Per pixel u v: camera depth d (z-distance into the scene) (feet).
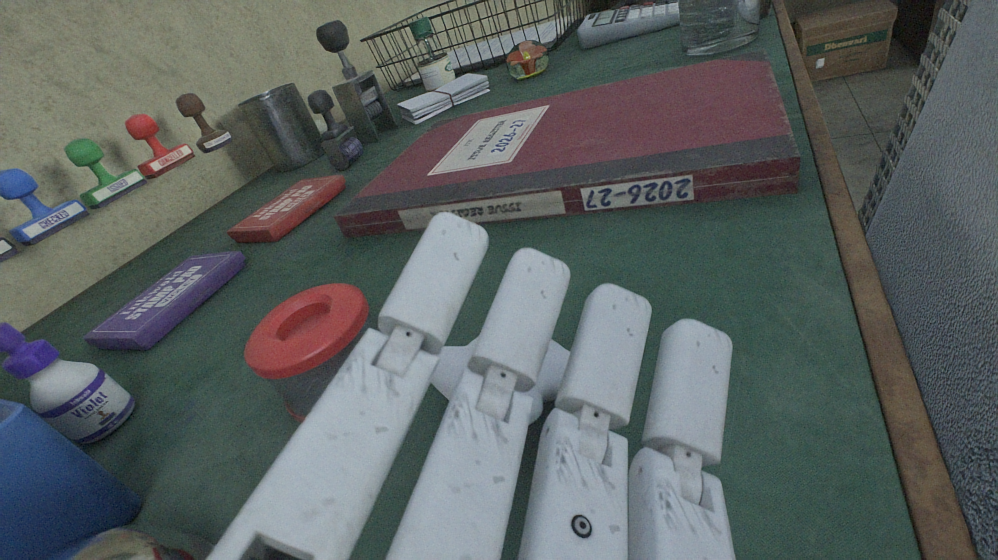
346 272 1.157
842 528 0.428
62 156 1.668
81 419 0.866
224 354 1.020
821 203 0.809
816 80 7.181
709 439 0.299
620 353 0.313
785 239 0.763
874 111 5.934
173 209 1.998
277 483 0.202
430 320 0.294
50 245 1.638
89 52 1.739
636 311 0.330
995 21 0.731
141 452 0.834
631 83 1.427
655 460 0.290
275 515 0.193
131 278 1.634
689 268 0.779
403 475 0.623
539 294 0.319
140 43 1.889
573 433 0.277
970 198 0.746
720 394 0.315
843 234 0.733
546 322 0.312
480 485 0.233
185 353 1.078
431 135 1.650
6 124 1.540
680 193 0.926
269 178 2.190
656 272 0.796
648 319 0.334
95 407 0.877
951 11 0.937
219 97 2.178
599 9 8.320
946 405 0.725
